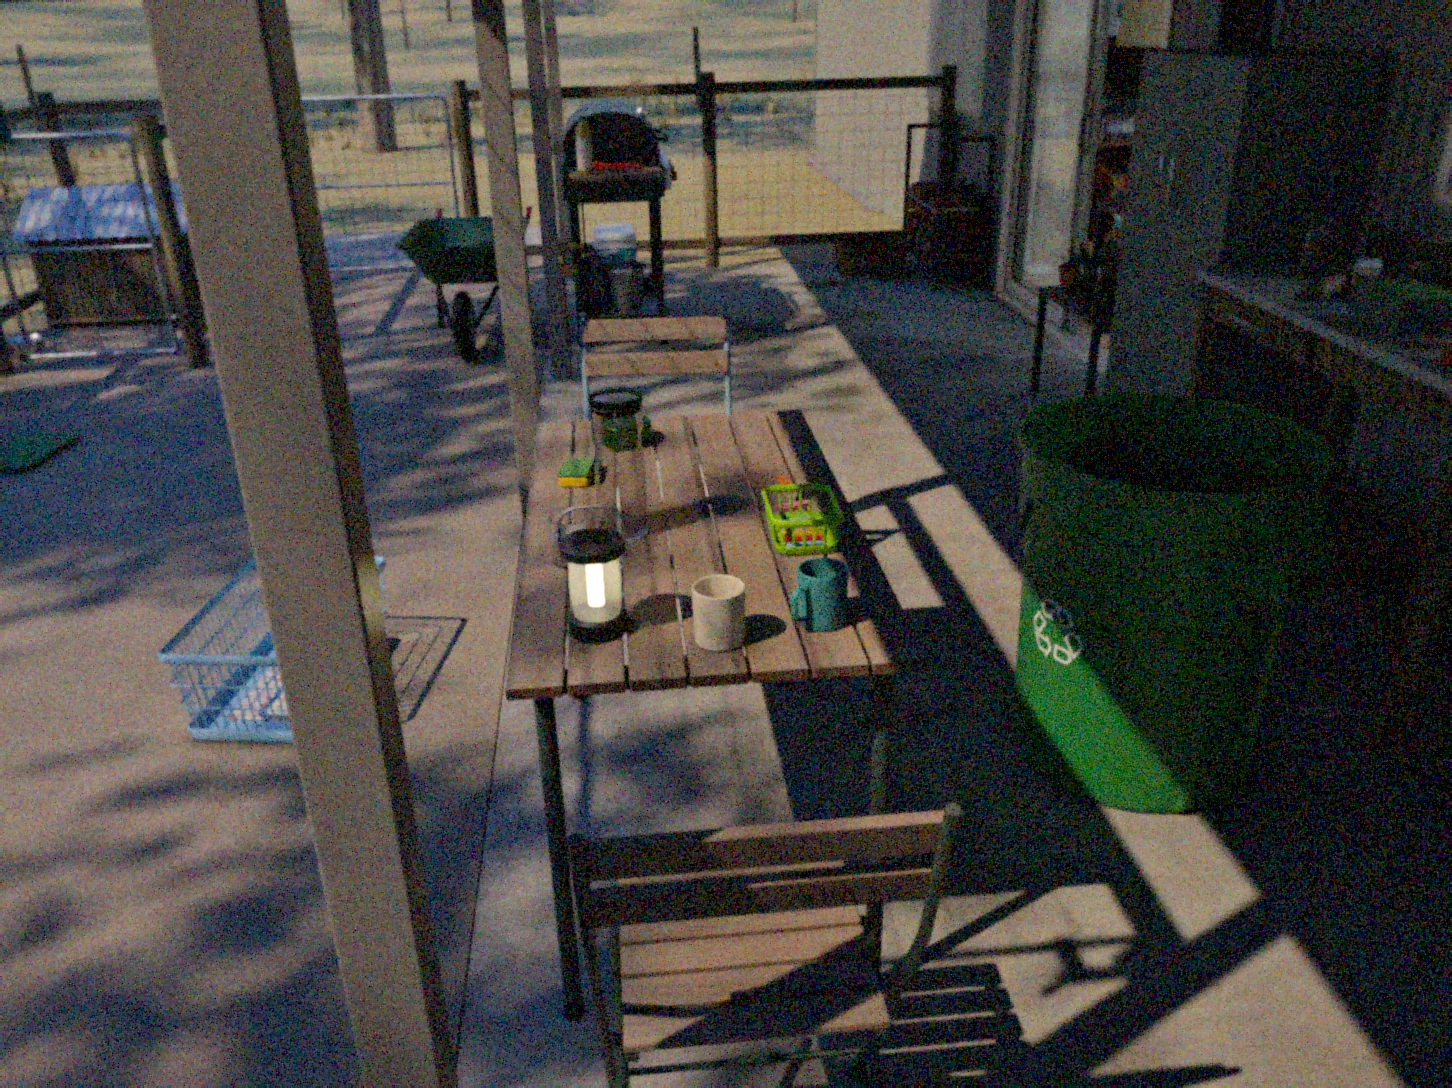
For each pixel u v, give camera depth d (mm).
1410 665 2705
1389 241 3444
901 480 4371
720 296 7088
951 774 2730
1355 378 2835
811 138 14763
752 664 1788
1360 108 3492
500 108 2938
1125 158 9671
